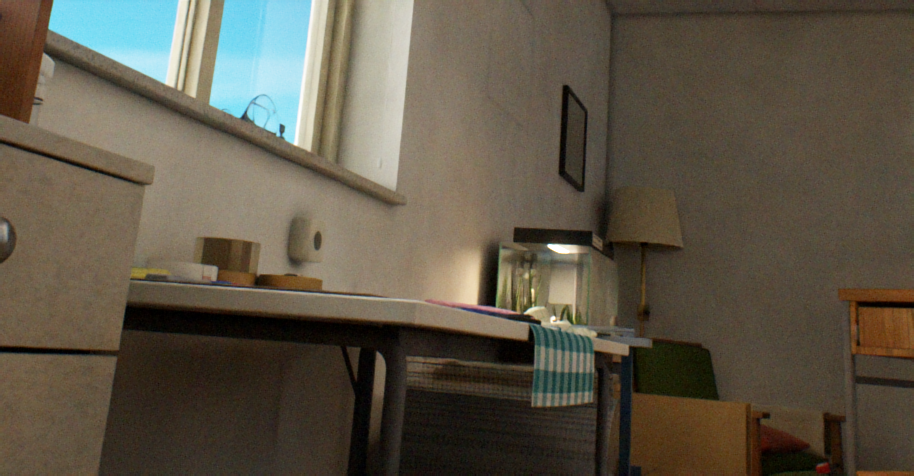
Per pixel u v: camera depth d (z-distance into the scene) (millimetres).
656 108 5981
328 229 2375
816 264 5488
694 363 5140
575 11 5179
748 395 5389
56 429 874
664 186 5833
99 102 1595
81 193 910
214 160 1910
